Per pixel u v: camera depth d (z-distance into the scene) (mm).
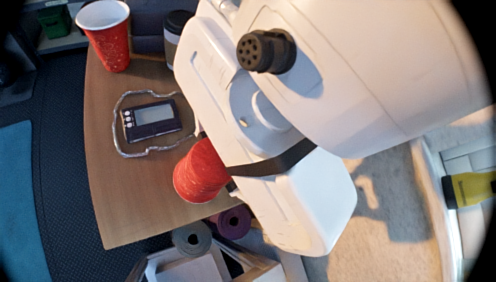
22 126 690
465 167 182
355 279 319
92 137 210
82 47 1030
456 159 197
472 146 168
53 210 682
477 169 169
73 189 770
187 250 395
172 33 214
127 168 220
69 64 950
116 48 206
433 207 154
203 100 125
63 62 931
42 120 777
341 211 84
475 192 117
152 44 276
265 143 87
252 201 130
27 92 750
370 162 266
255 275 317
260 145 85
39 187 676
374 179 263
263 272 319
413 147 173
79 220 735
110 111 233
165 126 248
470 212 174
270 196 109
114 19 199
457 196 138
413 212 202
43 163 722
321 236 74
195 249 403
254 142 84
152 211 216
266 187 109
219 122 120
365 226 290
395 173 226
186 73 128
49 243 614
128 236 192
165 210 223
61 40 849
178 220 226
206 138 164
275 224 118
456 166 198
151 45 277
